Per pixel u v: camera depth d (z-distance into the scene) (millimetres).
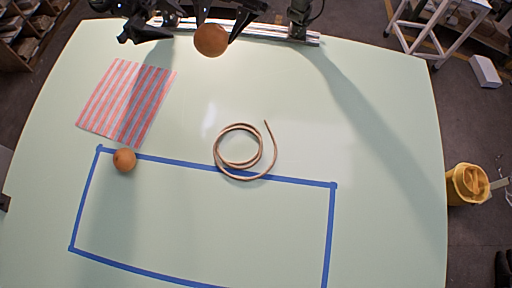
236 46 866
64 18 2050
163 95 784
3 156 772
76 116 754
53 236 606
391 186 694
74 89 794
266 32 869
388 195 684
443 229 644
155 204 660
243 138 738
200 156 714
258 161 714
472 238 1370
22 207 628
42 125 739
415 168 716
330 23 2022
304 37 858
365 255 622
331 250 627
